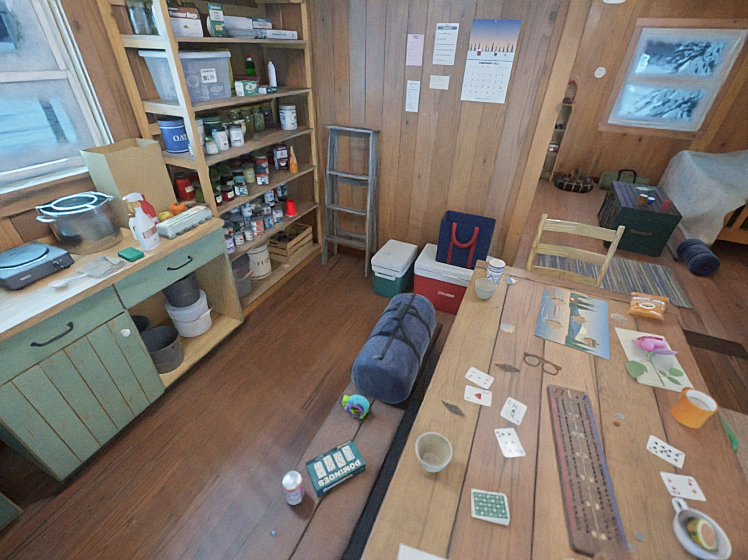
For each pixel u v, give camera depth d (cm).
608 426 110.2
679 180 462.1
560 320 151.7
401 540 83.4
